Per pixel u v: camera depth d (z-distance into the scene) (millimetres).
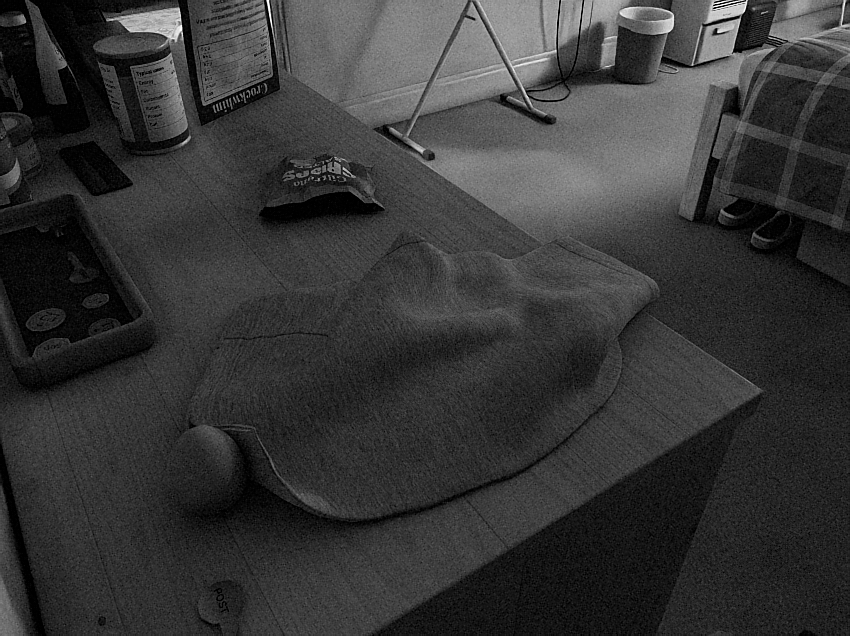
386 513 392
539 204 2341
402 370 451
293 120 842
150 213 669
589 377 461
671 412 456
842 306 1885
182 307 551
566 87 3180
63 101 796
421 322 458
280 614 350
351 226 646
